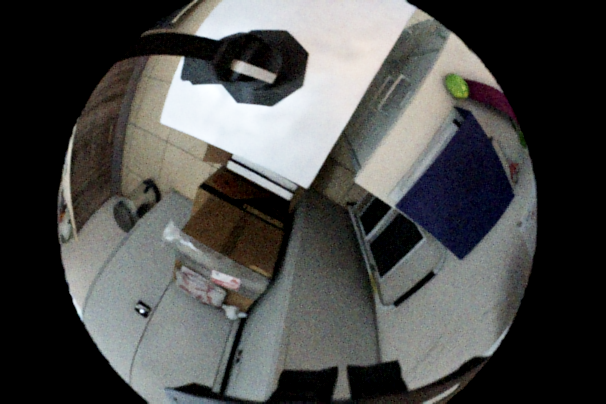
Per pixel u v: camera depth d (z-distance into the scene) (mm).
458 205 401
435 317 569
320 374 88
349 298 878
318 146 496
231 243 956
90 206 1234
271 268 971
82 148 784
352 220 1378
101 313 606
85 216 1168
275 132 489
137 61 859
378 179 464
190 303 1063
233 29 343
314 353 598
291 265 923
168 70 1084
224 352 944
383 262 962
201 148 1422
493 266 423
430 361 458
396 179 457
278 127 482
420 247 840
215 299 1006
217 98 451
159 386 541
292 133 486
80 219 1071
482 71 226
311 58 385
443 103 342
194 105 462
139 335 716
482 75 239
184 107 465
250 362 713
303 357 571
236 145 514
